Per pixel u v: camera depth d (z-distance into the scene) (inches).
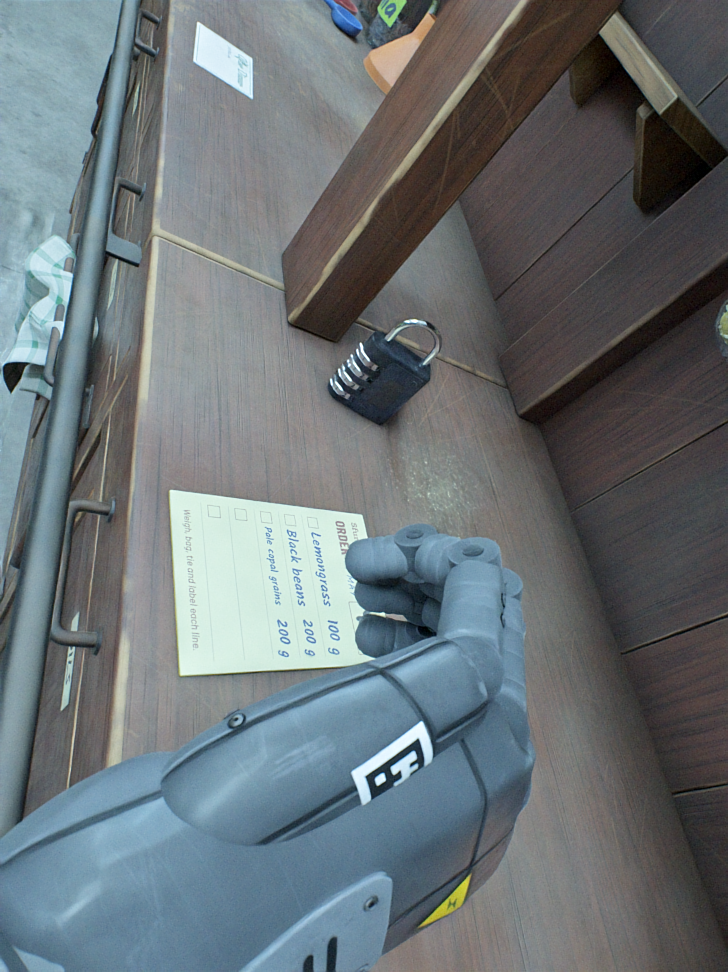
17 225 59.20
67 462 11.73
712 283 18.42
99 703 10.34
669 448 19.12
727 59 20.46
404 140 14.12
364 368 16.06
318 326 17.69
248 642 11.56
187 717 10.29
